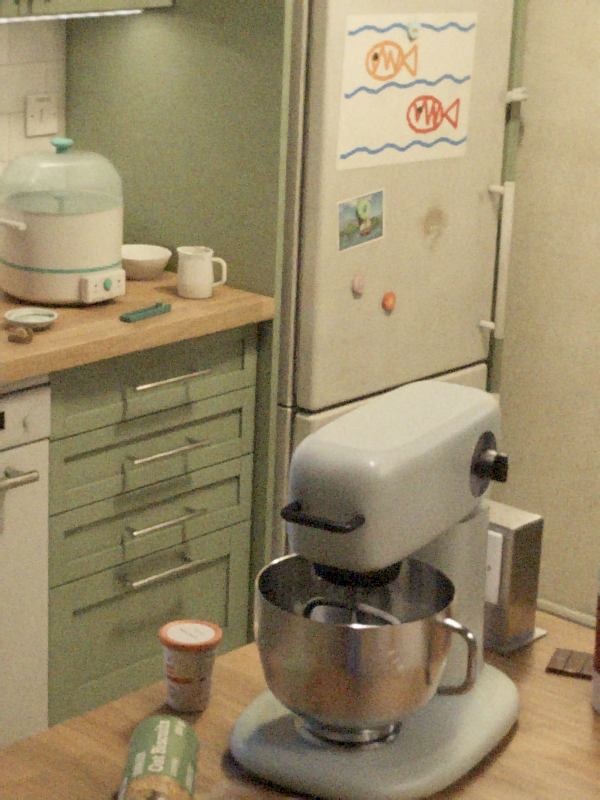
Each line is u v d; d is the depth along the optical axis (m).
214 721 2.044
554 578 4.420
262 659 1.908
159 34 3.883
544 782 1.945
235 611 4.003
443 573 1.960
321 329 3.820
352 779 1.869
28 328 3.426
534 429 4.375
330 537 1.839
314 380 3.844
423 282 4.042
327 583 2.021
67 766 1.936
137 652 3.812
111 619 3.733
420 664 1.860
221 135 3.824
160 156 3.949
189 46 3.835
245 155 3.792
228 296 3.816
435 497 1.898
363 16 3.701
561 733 2.051
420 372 4.106
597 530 4.314
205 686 2.056
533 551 2.250
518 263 4.315
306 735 1.935
